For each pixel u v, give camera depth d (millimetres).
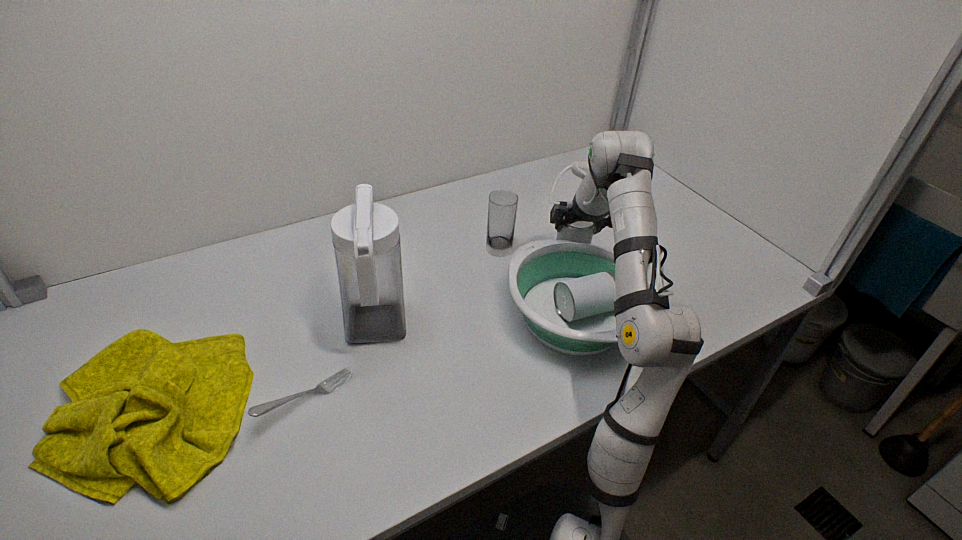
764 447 1795
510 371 1011
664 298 788
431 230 1322
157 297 1097
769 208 1348
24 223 1011
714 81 1376
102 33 907
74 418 834
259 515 785
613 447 831
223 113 1080
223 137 1108
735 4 1268
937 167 1830
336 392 952
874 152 1105
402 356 1022
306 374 977
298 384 960
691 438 1803
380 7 1119
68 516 768
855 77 1095
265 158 1180
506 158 1550
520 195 1463
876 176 1078
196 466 817
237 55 1032
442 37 1230
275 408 921
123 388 885
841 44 1099
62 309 1057
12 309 1049
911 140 1016
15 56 866
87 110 959
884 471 1755
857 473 1744
